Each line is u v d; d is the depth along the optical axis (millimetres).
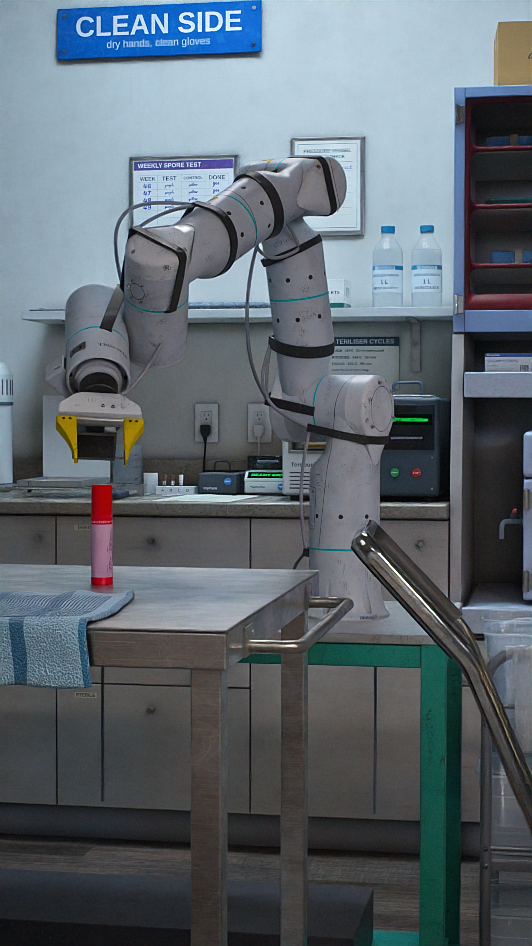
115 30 4834
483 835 2705
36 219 4910
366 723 4154
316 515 2844
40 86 4894
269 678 4194
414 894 3853
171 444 4860
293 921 2420
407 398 4178
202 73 4807
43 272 4911
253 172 2654
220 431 4832
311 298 2811
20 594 2075
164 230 2495
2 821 4406
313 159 2707
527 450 4077
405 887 3910
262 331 4801
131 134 4850
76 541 4272
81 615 1864
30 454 4937
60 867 4077
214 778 1816
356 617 2808
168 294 2477
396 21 4703
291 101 4763
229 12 4773
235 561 4200
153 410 4866
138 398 4873
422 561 4116
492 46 4657
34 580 2300
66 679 1797
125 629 1796
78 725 4288
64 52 4860
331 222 4743
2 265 4933
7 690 4319
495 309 4133
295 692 2408
